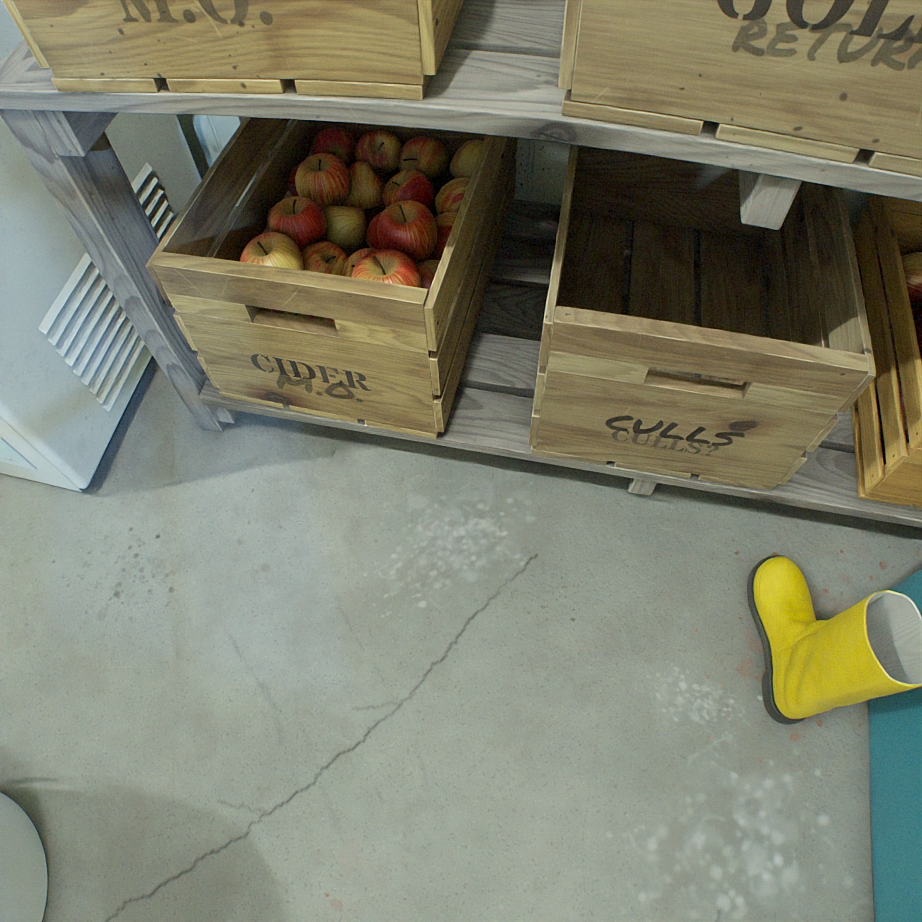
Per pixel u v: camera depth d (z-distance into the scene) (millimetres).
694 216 962
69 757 762
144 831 721
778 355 578
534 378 876
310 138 957
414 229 761
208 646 828
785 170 416
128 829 722
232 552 888
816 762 730
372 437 965
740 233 969
